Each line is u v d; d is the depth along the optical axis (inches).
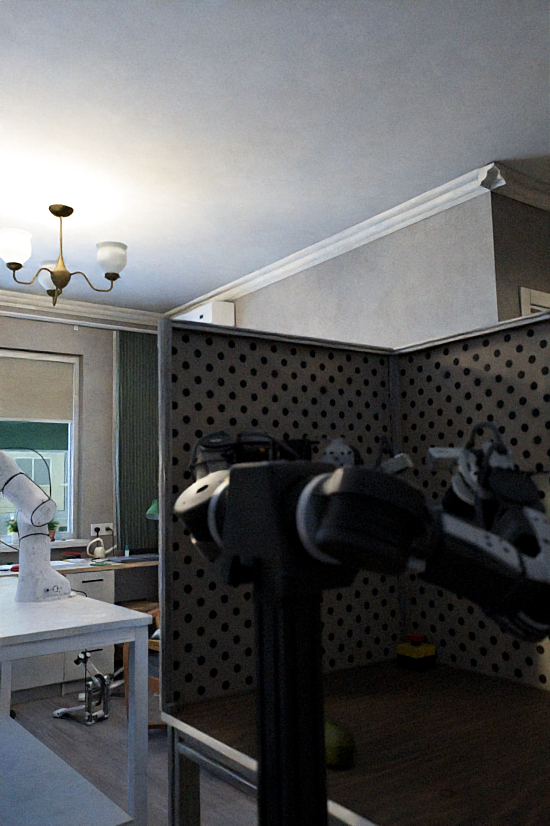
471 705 57.72
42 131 109.72
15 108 103.21
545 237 136.60
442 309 134.95
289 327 173.67
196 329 63.12
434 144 116.66
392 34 88.44
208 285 192.32
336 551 29.52
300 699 33.00
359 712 56.44
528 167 126.13
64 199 134.74
